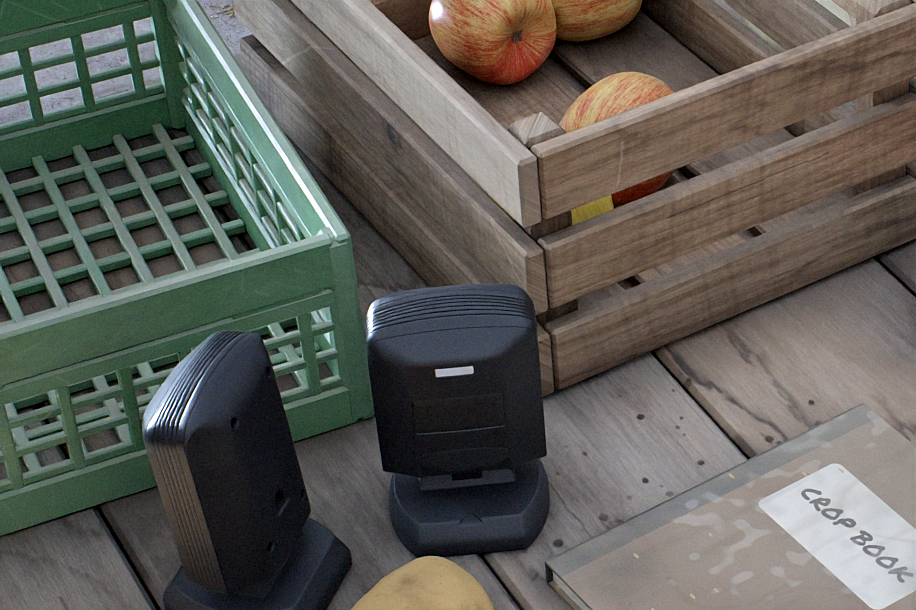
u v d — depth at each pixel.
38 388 1.317
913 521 1.344
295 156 1.409
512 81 1.662
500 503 1.351
